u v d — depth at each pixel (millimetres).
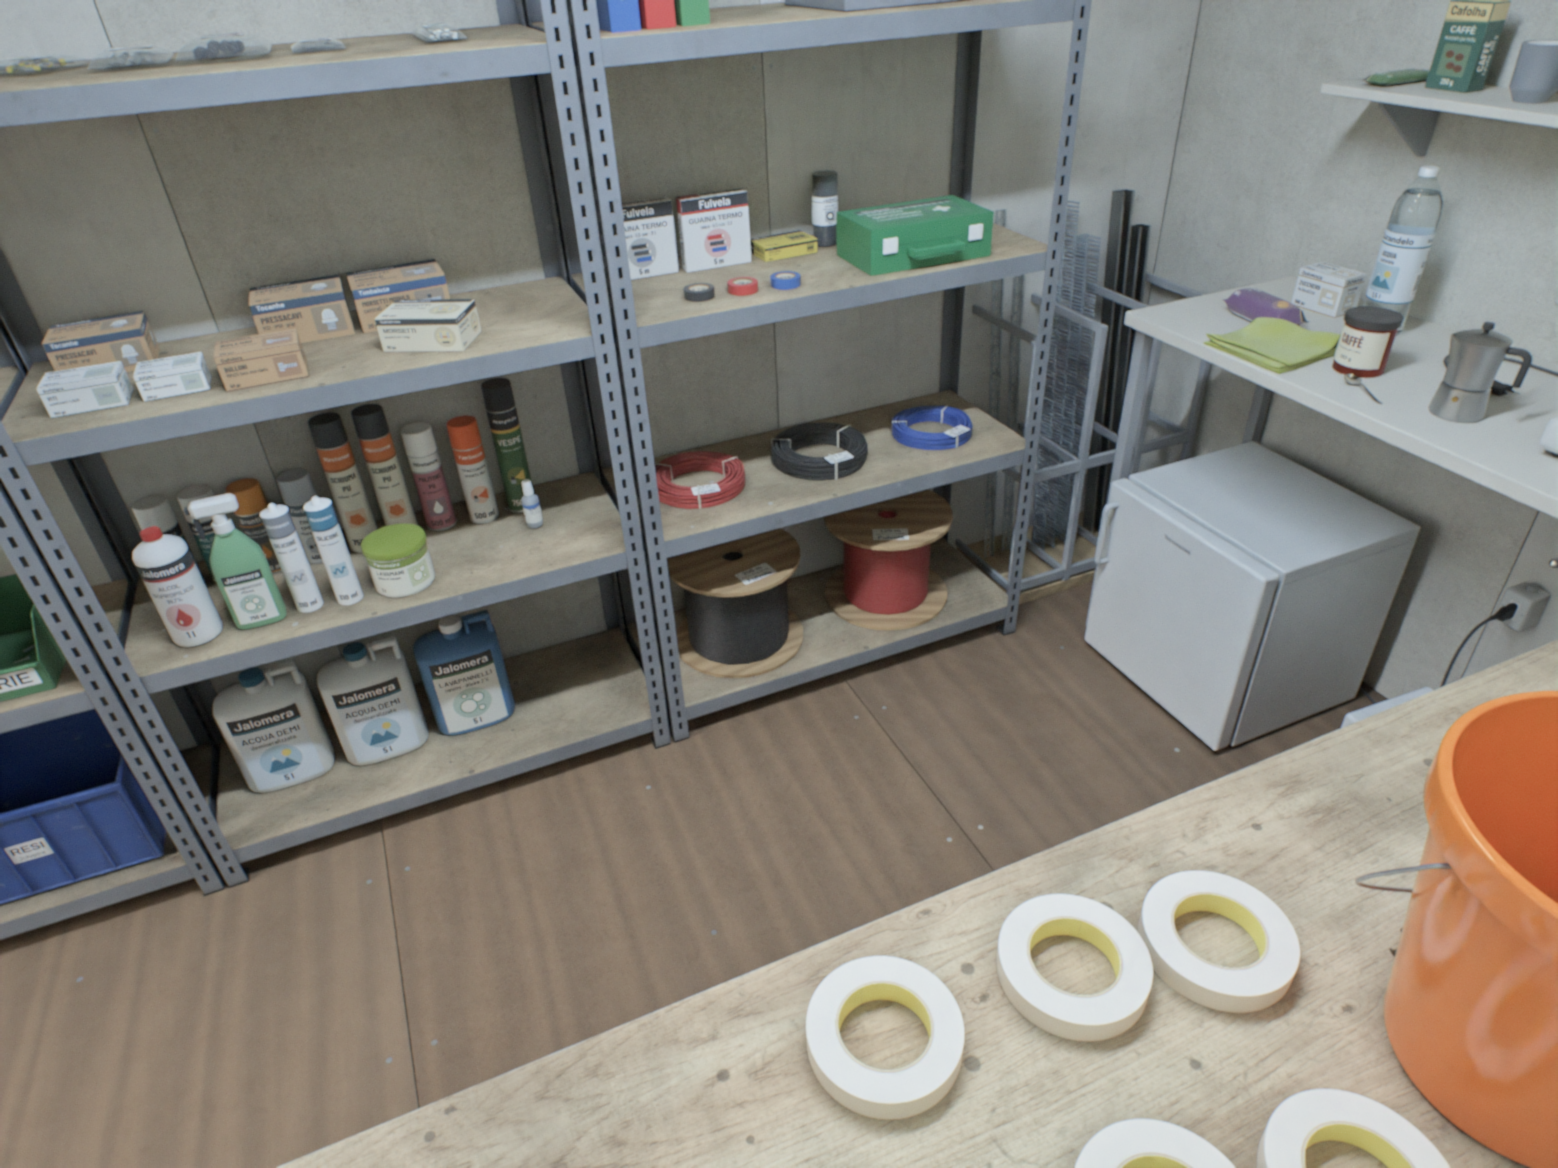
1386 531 2131
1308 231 2302
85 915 2059
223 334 1892
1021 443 2408
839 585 2752
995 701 2490
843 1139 754
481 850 2159
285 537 1843
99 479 1955
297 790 2195
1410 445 1675
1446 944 685
